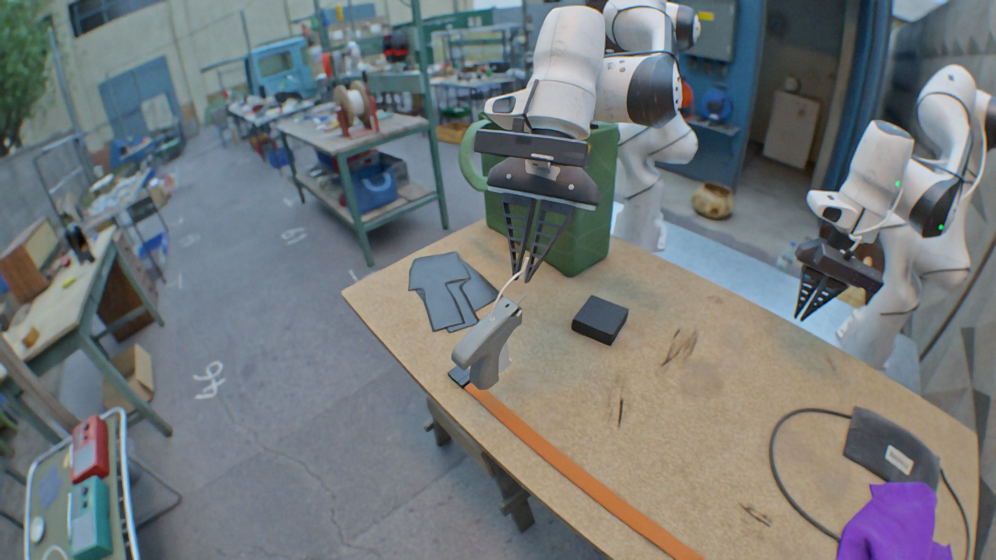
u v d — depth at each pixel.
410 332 0.709
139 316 1.825
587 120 0.400
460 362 0.441
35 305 0.894
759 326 0.635
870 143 0.320
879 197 0.329
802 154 3.113
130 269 1.618
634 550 0.362
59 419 0.723
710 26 2.073
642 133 0.869
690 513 0.386
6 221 2.480
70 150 5.308
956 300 0.589
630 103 0.422
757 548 0.321
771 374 0.540
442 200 2.380
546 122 0.402
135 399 1.078
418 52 1.805
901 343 0.625
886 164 0.303
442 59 6.266
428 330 0.711
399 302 0.784
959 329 0.534
